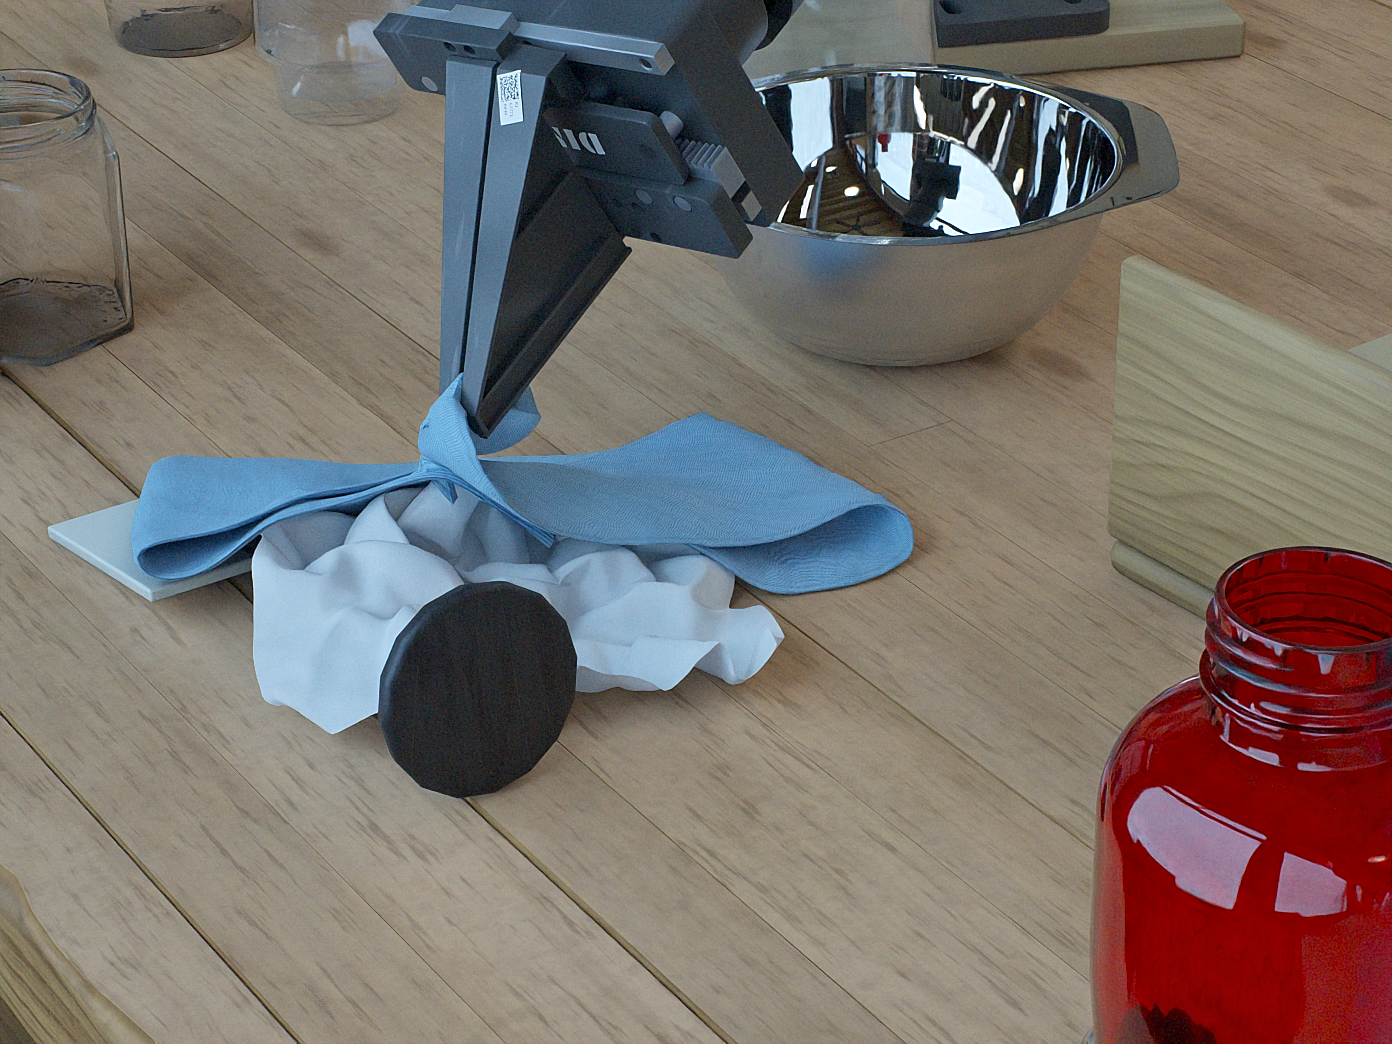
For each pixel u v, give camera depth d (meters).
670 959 0.863
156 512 1.033
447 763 0.915
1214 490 0.979
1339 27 1.416
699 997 0.849
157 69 1.388
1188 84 1.364
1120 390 0.998
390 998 0.850
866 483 1.079
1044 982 0.853
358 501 1.007
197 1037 0.837
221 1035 0.838
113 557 1.023
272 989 0.854
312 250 1.235
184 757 0.946
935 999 0.848
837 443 1.103
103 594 1.024
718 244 0.974
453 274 0.976
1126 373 0.993
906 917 0.878
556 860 0.901
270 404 1.130
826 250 1.096
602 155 0.979
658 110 0.966
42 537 1.054
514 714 0.923
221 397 1.135
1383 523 0.929
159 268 1.223
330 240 1.242
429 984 0.855
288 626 0.970
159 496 1.044
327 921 0.879
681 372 1.148
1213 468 0.976
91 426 1.118
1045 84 1.196
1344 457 0.933
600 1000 0.849
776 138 0.974
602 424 1.116
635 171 0.975
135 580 1.005
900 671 0.981
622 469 1.076
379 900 0.886
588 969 0.860
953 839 0.908
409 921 0.878
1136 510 1.008
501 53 0.961
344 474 1.072
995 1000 0.847
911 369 1.148
